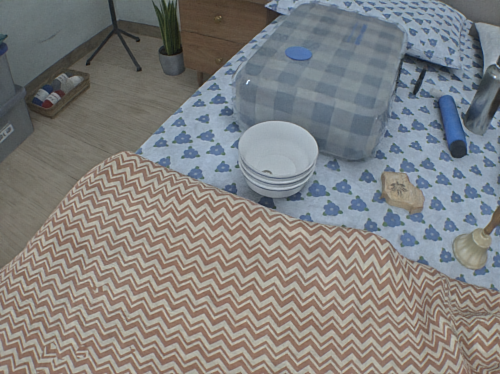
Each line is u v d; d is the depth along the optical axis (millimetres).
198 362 523
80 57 2118
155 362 521
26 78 1813
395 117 907
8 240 1294
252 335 552
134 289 596
